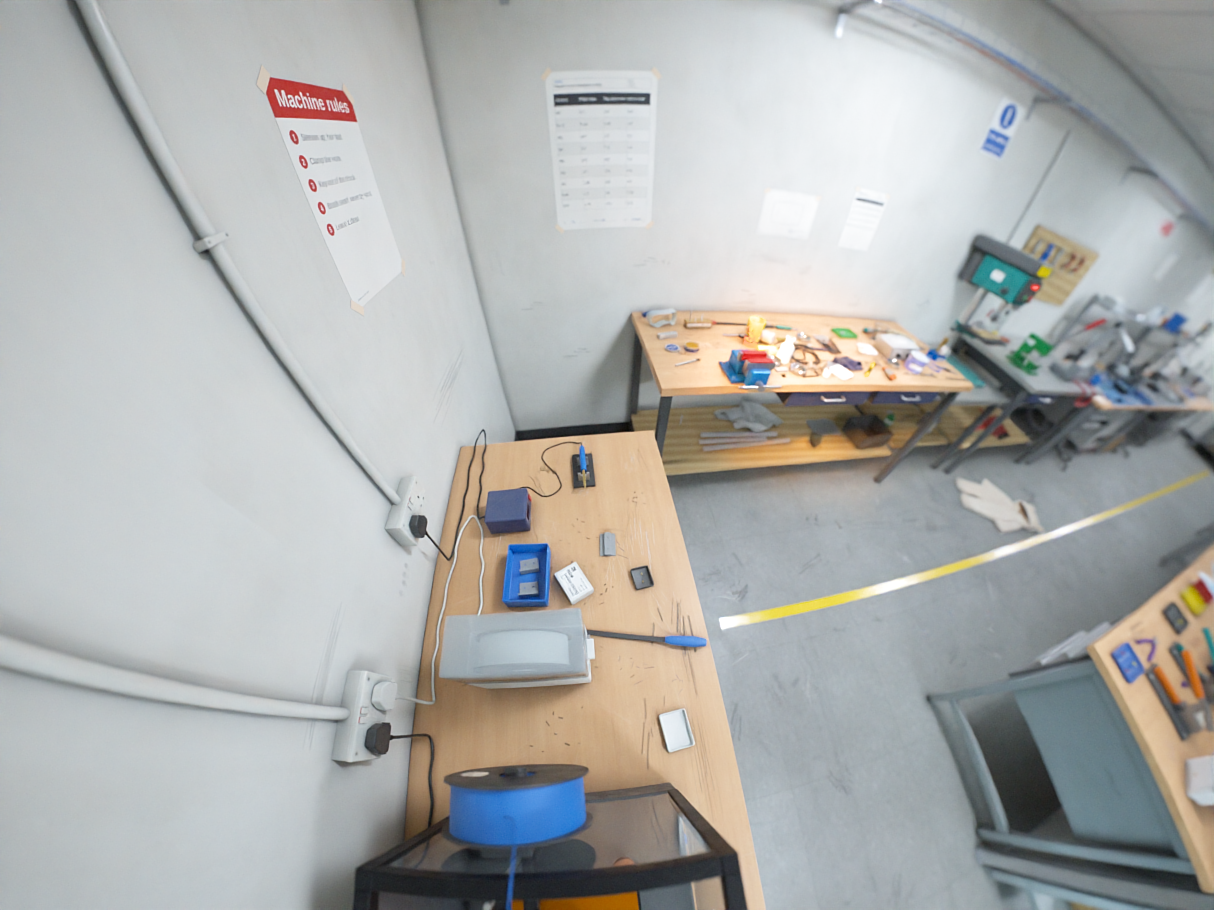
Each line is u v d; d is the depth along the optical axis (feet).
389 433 2.324
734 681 4.375
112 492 0.600
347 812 1.237
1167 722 1.195
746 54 2.617
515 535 3.092
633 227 4.321
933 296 5.210
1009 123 2.665
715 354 4.500
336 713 1.325
